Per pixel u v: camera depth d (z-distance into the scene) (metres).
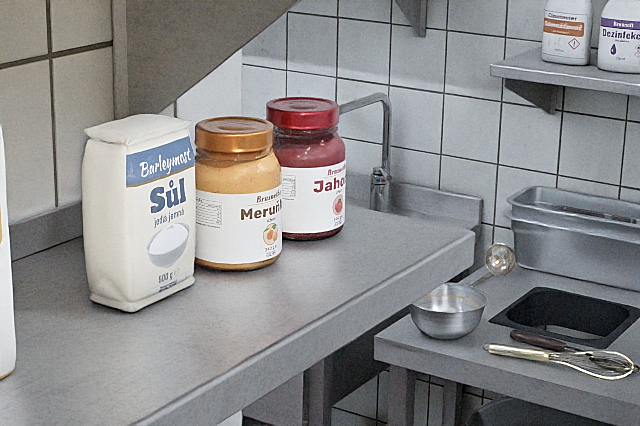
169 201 0.875
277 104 1.029
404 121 3.088
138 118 0.883
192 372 0.786
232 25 0.975
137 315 0.873
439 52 2.990
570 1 2.599
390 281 0.951
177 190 0.883
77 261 0.974
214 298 0.906
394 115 3.099
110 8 1.019
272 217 0.956
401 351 2.399
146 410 0.735
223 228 0.943
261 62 3.276
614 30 2.548
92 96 1.020
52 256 0.983
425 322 2.383
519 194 2.805
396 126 3.104
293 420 2.595
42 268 0.957
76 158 1.017
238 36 0.975
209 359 0.806
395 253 1.006
